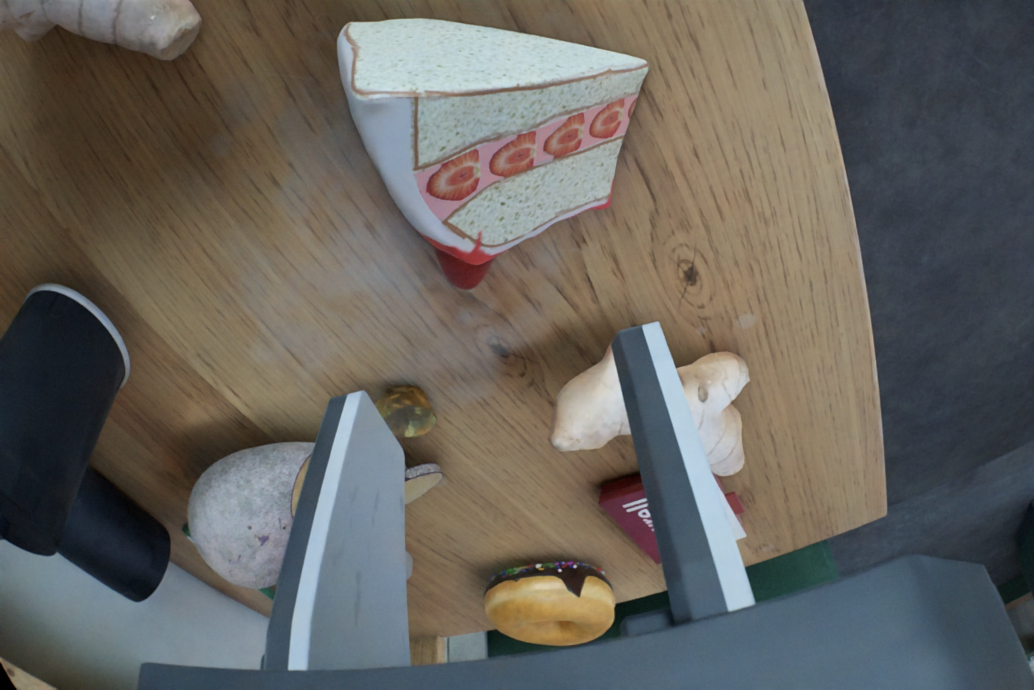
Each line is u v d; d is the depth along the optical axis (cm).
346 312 27.1
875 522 222.2
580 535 43.1
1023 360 164.9
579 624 44.3
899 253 129.4
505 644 90.6
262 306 26.1
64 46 15.5
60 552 27.7
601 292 28.2
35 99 16.4
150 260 23.3
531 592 42.0
